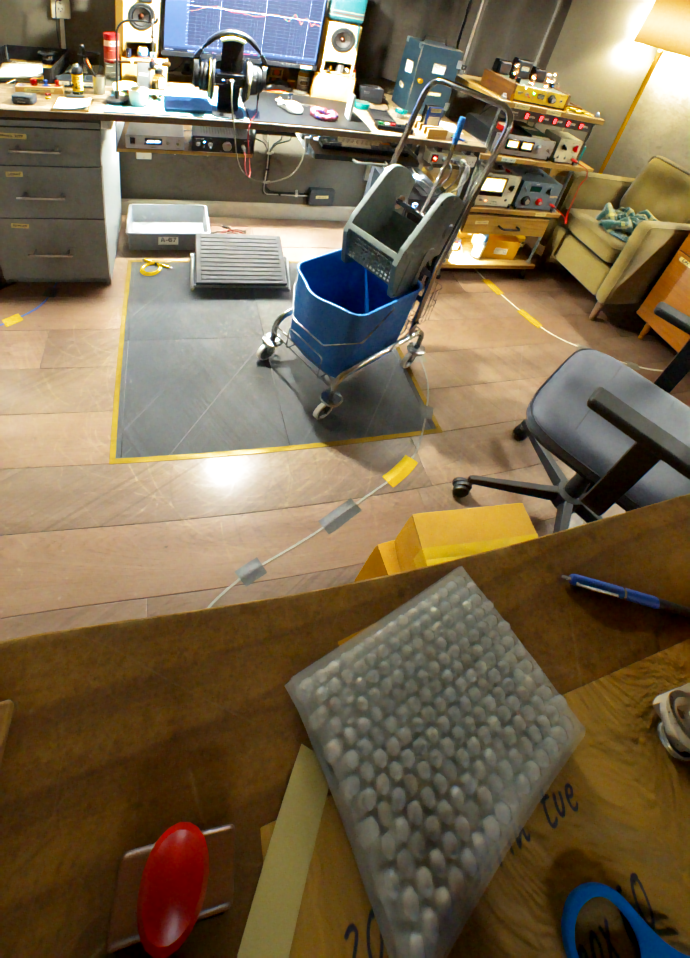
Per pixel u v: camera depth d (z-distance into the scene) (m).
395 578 0.373
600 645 0.350
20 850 0.228
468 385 1.812
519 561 0.400
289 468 1.389
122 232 2.225
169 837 0.194
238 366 1.684
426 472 1.458
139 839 0.235
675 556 0.425
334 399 1.529
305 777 0.262
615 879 0.257
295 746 0.273
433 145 1.808
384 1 1.958
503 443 1.602
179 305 1.885
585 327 2.285
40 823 0.234
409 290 1.576
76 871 0.225
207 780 0.255
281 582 1.113
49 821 0.235
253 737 0.273
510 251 2.457
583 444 1.037
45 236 1.688
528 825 0.264
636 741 0.305
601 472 0.997
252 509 1.260
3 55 1.720
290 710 0.287
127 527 1.147
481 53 2.271
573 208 2.430
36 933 0.213
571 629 0.357
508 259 2.489
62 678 0.278
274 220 2.573
